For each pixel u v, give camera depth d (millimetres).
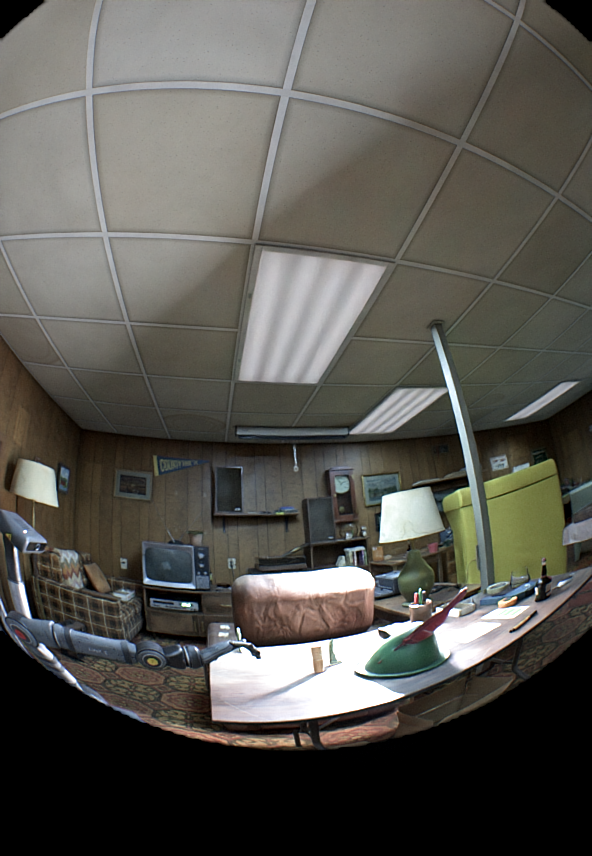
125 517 2769
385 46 656
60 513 2284
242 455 3463
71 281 1343
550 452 4267
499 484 1836
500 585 890
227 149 943
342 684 420
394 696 304
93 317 1583
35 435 2072
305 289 1529
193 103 790
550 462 1782
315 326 1778
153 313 1605
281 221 1212
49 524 2005
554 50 473
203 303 1575
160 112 795
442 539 3224
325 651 675
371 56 690
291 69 728
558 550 1378
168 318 1649
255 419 2933
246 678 473
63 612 1209
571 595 421
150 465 3159
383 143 948
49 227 1065
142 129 831
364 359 2139
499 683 337
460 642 507
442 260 1420
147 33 554
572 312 1845
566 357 2498
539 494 1684
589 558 1628
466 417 1514
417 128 892
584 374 3037
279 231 1252
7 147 703
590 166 877
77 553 2015
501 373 2578
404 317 1779
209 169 998
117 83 673
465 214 1194
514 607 596
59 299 1432
